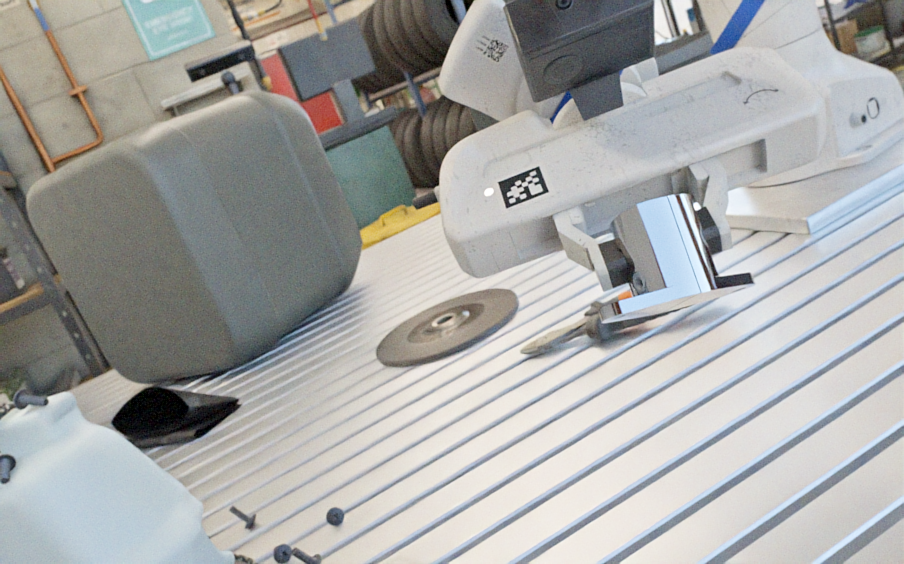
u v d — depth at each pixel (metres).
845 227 0.728
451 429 0.657
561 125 0.435
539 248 0.422
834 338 0.554
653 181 0.405
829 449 0.444
